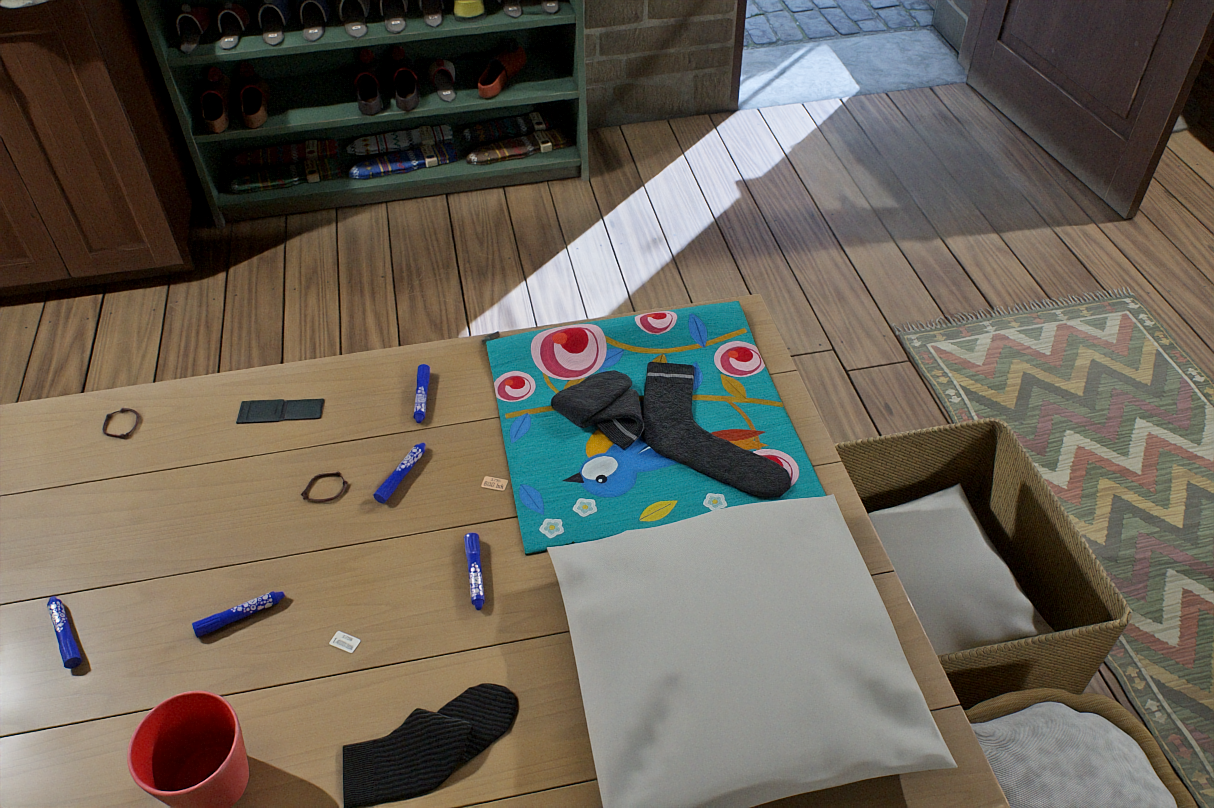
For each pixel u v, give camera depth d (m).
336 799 1.043
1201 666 1.986
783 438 1.376
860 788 1.042
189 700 1.029
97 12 2.398
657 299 2.799
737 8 3.231
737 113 3.482
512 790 1.047
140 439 1.401
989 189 3.138
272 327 2.746
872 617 1.096
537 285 2.851
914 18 3.969
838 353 2.636
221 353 2.679
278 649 1.167
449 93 2.974
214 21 2.835
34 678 1.147
